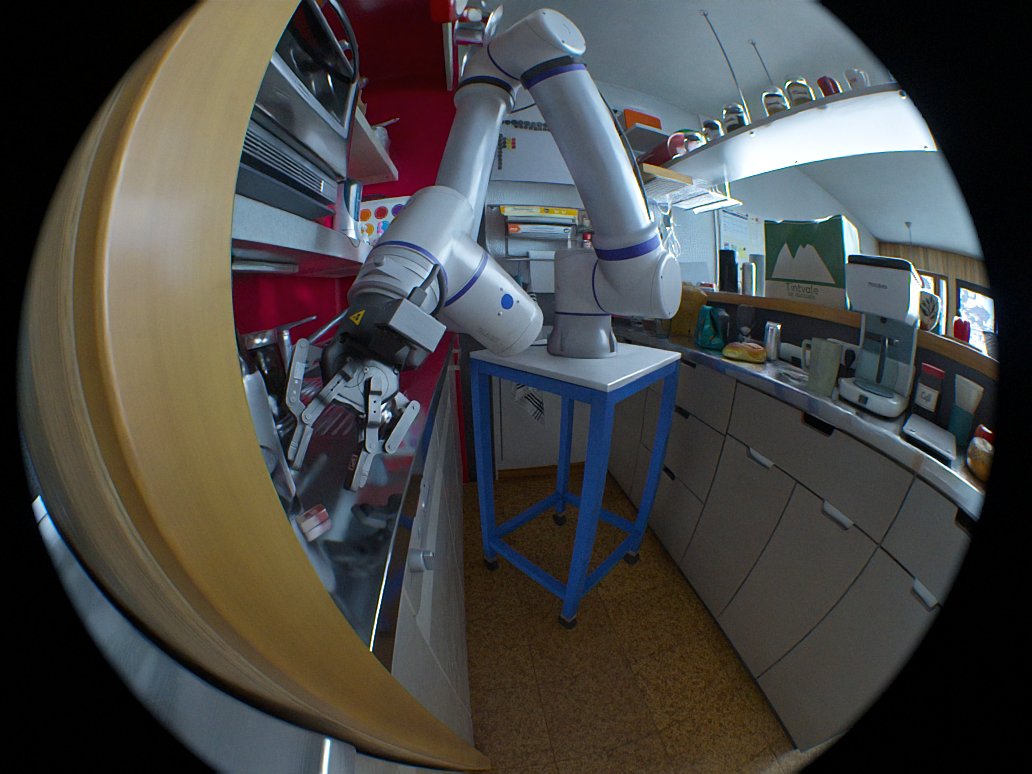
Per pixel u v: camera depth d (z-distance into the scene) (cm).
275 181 29.4
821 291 64.4
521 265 149.0
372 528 21.5
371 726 6.2
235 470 5.2
